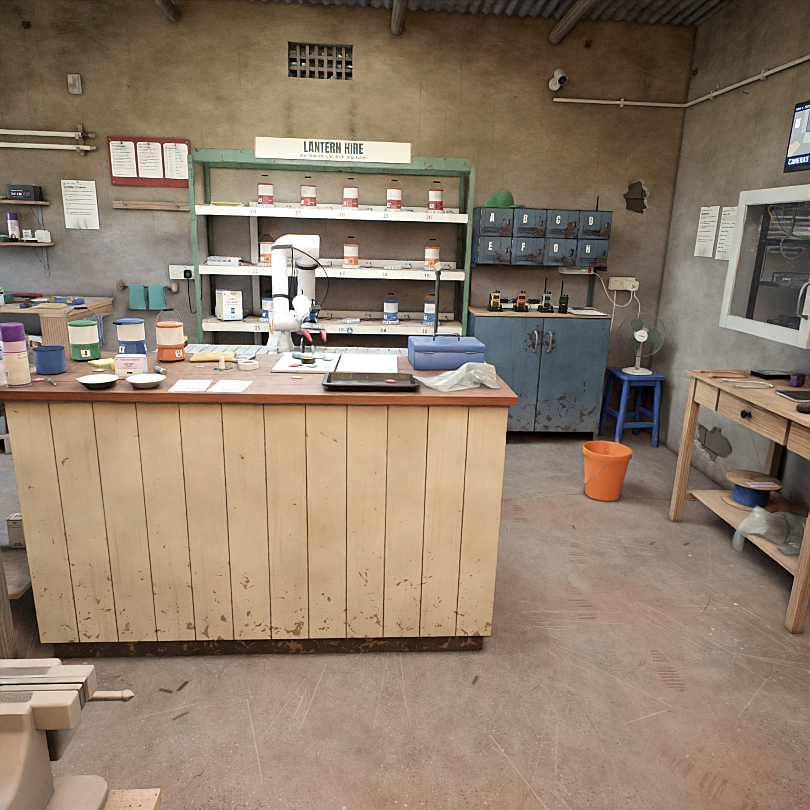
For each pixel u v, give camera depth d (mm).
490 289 4337
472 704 1888
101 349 4269
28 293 4056
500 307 4045
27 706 534
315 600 2002
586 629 2268
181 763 1650
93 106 3864
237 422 1825
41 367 1907
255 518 1911
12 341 1728
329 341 4360
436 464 1903
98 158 3945
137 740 1719
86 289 4155
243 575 1961
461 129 4043
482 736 1769
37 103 3838
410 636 2063
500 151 4094
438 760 1683
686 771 1672
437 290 2793
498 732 1785
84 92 3839
